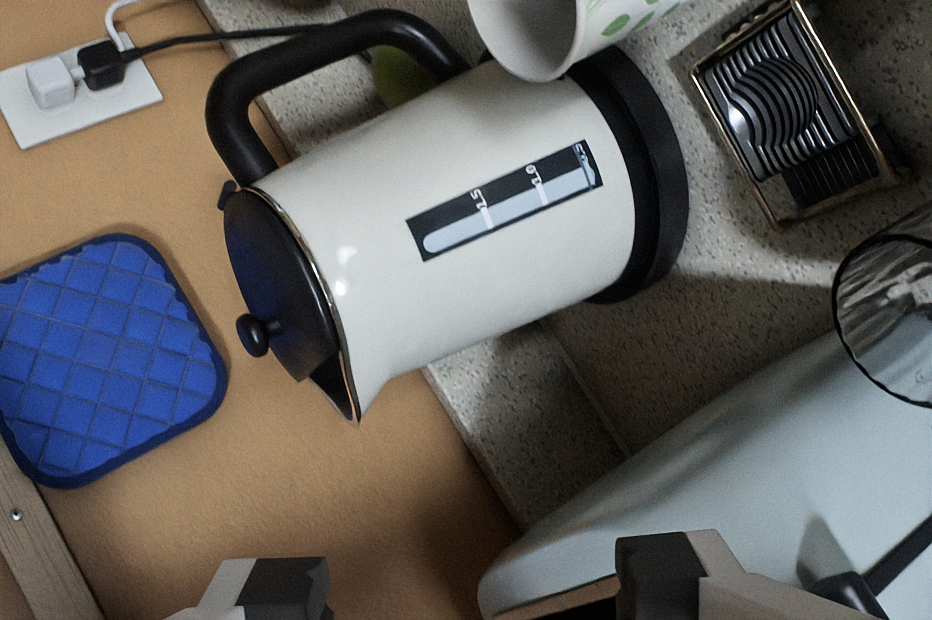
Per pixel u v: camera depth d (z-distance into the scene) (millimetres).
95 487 573
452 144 462
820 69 372
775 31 382
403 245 442
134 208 648
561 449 661
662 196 493
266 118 708
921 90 364
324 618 130
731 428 363
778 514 327
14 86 647
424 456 650
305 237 429
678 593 114
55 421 556
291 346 473
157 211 653
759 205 435
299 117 693
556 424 667
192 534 582
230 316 642
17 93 645
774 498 330
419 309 454
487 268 465
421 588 615
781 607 103
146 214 649
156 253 616
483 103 480
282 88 698
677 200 500
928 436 356
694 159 491
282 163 698
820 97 378
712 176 486
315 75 711
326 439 632
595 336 646
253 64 490
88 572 553
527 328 688
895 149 381
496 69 505
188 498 589
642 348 606
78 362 573
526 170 466
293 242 427
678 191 499
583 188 478
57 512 560
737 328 522
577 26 358
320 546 604
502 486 639
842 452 344
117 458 562
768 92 413
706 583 112
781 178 447
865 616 98
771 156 414
